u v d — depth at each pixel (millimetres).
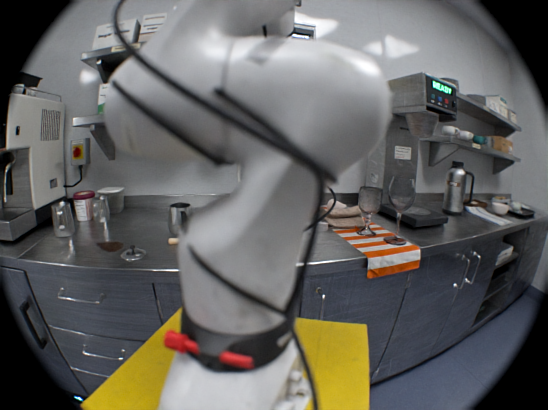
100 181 1060
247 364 183
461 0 1115
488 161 1651
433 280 852
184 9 147
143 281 571
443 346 1052
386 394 980
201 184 1188
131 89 159
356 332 383
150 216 1002
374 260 700
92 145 1010
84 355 595
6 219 513
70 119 942
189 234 196
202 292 193
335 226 931
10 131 483
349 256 705
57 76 853
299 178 173
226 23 173
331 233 895
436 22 1261
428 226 982
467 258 854
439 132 1443
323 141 167
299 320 423
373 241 817
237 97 157
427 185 1503
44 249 558
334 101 157
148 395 224
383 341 865
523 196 1689
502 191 1808
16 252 484
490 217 1110
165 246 717
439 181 1526
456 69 1381
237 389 181
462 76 1406
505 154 1328
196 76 155
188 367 196
